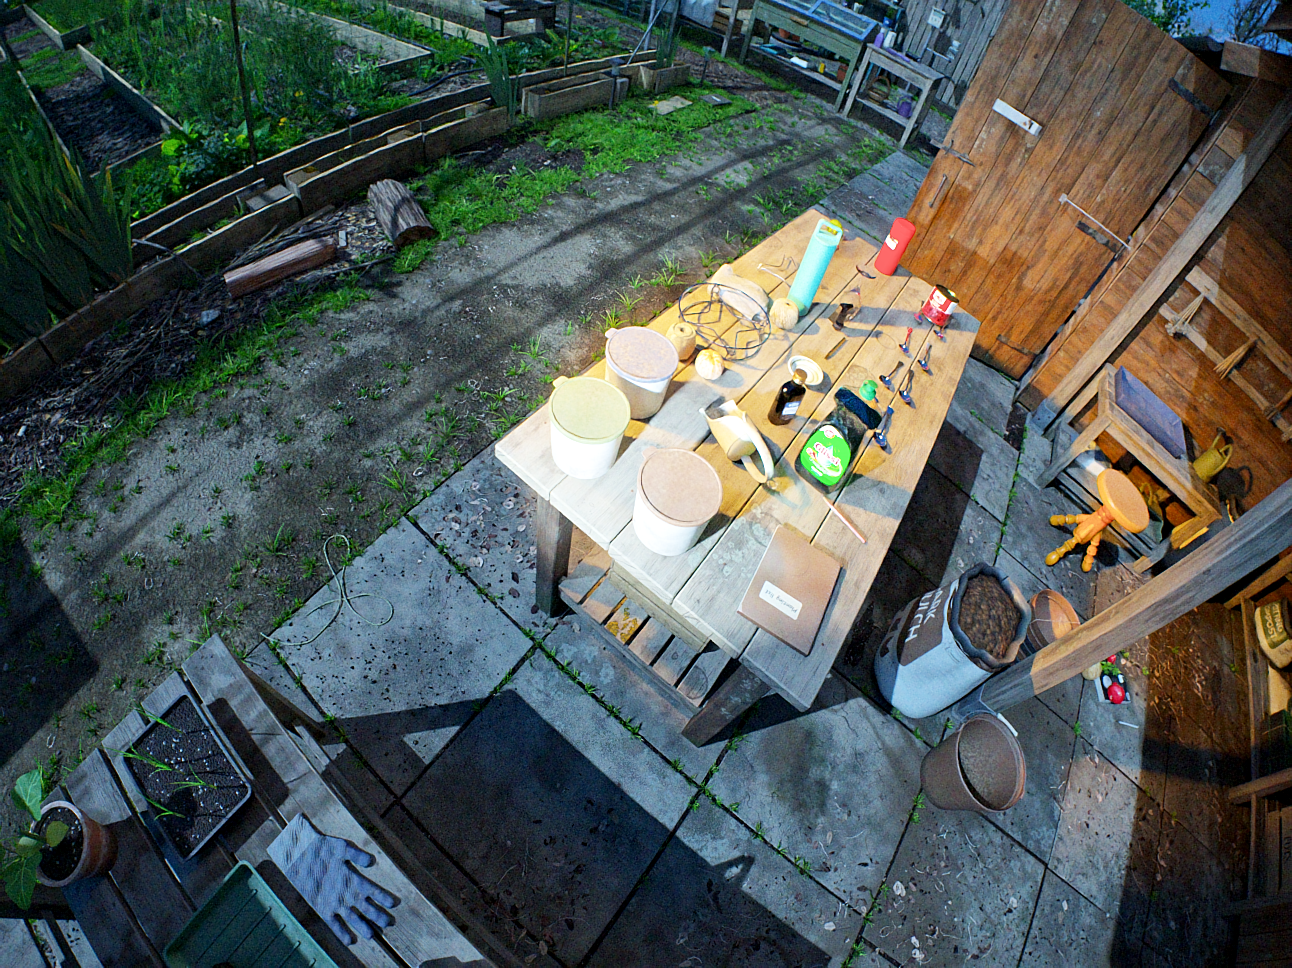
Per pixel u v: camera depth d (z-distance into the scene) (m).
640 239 2.981
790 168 4.038
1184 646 2.216
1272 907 1.257
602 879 1.348
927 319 1.672
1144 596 1.128
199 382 1.884
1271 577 2.179
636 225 3.050
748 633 0.958
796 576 1.025
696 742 1.569
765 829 1.494
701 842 1.446
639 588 1.467
